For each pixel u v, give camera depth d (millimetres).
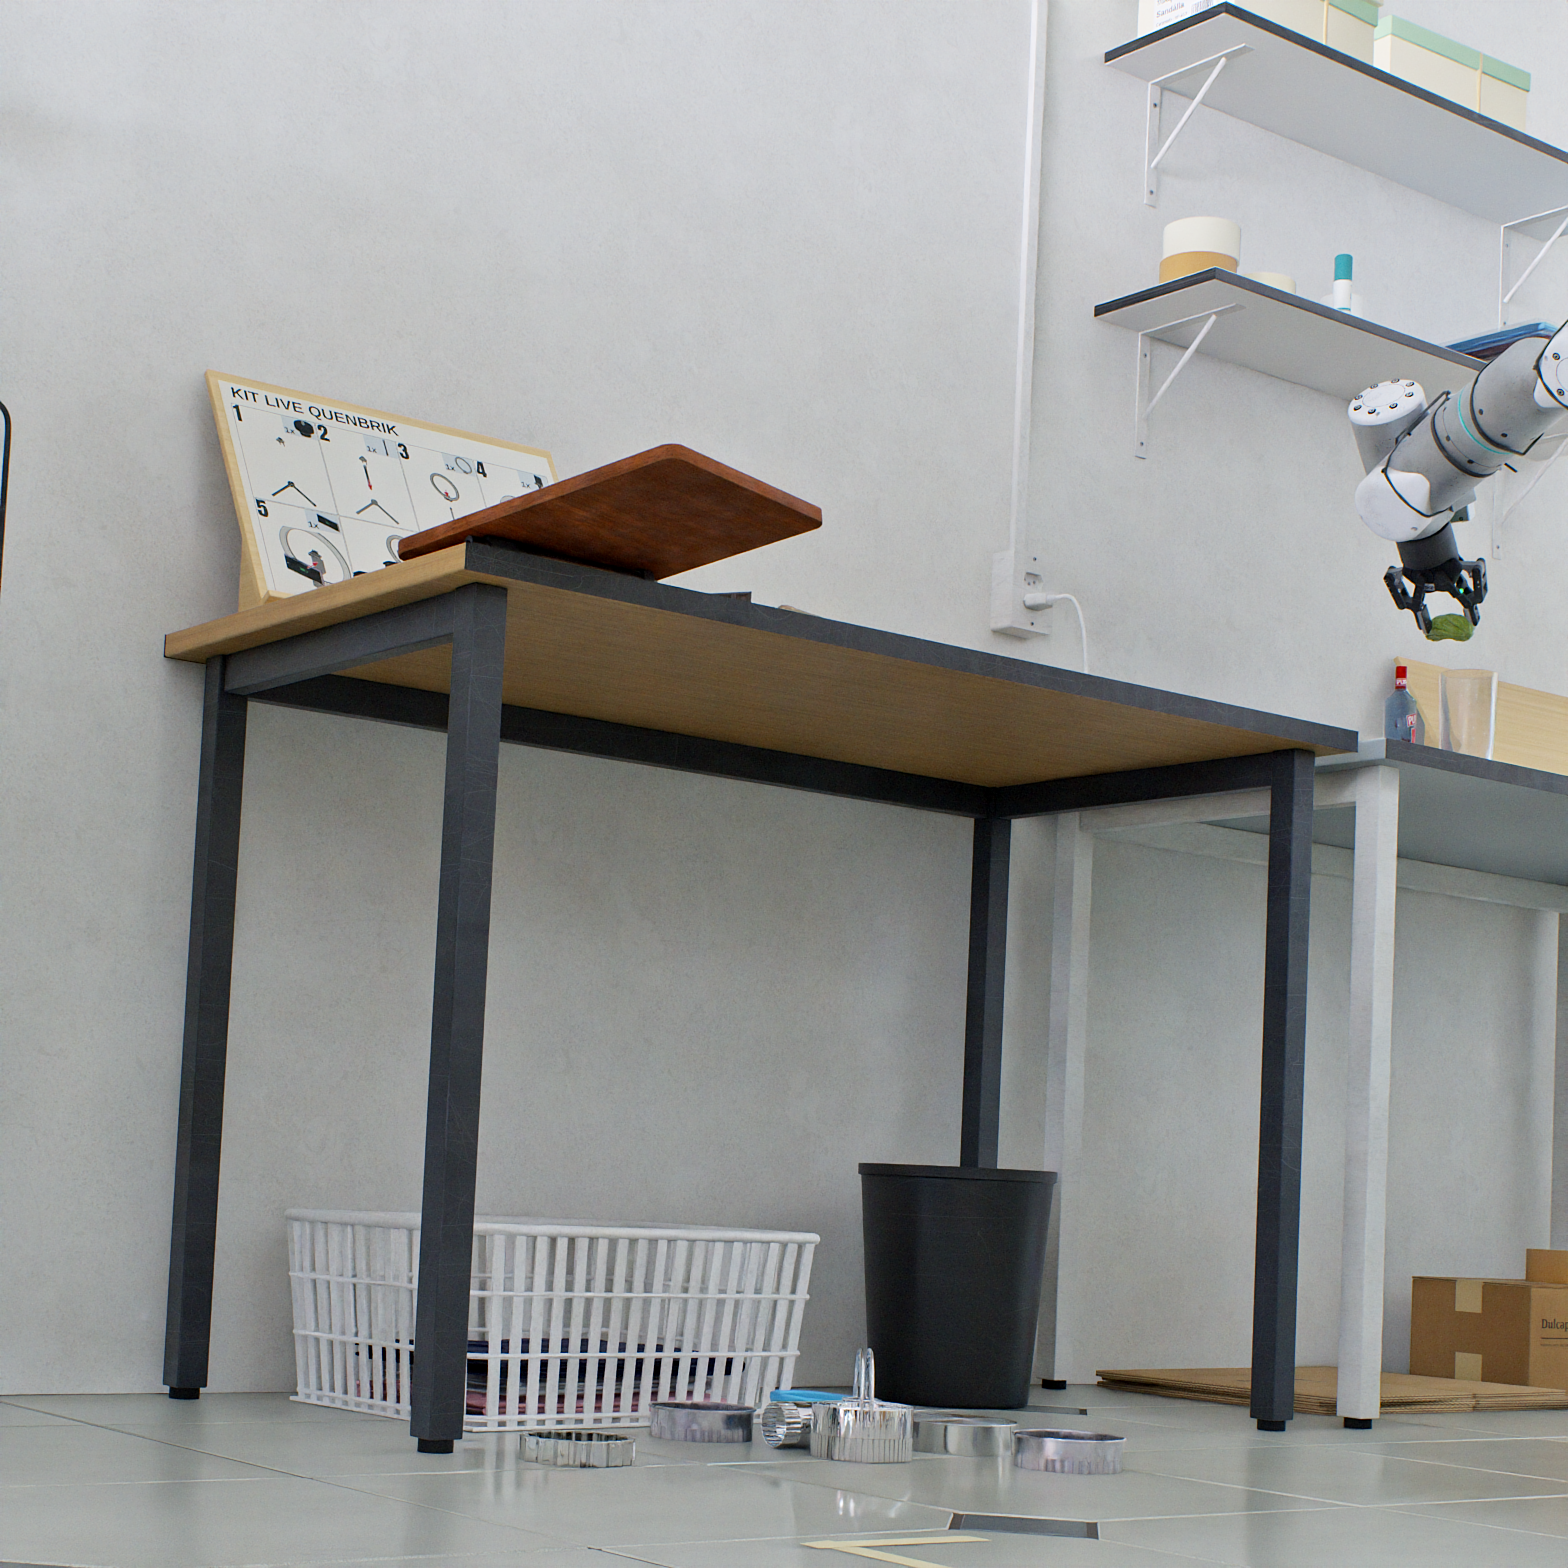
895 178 3442
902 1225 3106
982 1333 3086
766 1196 3274
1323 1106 3903
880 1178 3133
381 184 2977
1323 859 3814
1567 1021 4165
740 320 3282
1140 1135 3672
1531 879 4102
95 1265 2741
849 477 3383
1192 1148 3734
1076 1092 3498
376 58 2977
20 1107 2696
